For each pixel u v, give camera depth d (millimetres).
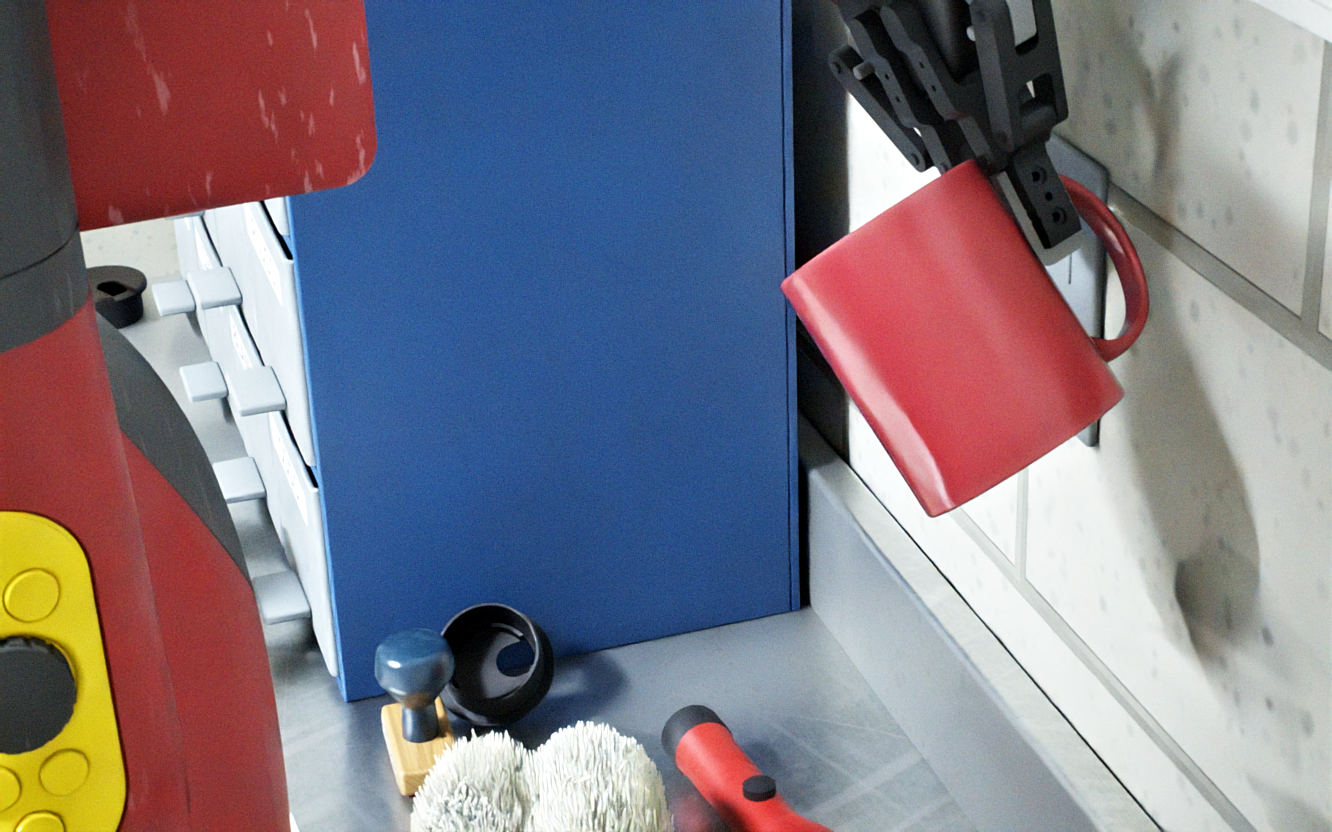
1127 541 946
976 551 1098
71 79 641
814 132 1210
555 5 1084
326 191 1087
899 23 834
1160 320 888
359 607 1180
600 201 1131
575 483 1189
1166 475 905
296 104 668
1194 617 902
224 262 1363
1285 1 762
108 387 651
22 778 646
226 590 724
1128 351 918
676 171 1136
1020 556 1050
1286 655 841
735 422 1203
